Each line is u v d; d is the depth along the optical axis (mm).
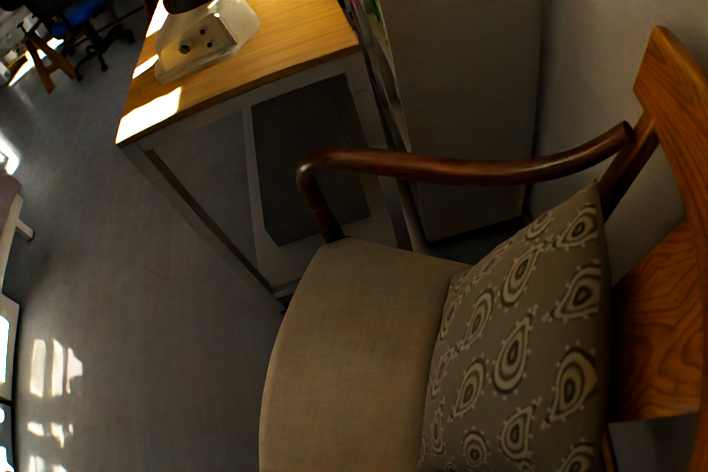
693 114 294
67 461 1157
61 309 1532
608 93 578
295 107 1393
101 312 1469
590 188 471
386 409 691
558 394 371
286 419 718
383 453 651
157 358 1313
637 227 605
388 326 769
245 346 1270
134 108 682
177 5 605
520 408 395
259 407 1160
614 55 515
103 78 2536
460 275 723
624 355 394
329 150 679
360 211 1194
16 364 1443
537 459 358
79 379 1334
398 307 784
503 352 450
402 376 715
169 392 1239
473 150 966
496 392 432
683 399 267
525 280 468
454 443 494
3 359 1352
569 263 439
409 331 754
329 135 1286
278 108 1412
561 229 468
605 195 502
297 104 1399
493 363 457
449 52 726
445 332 622
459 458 489
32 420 1275
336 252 877
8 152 2530
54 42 3693
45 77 2688
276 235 1197
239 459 1085
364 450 661
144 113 661
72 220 1804
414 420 669
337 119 1315
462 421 478
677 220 477
